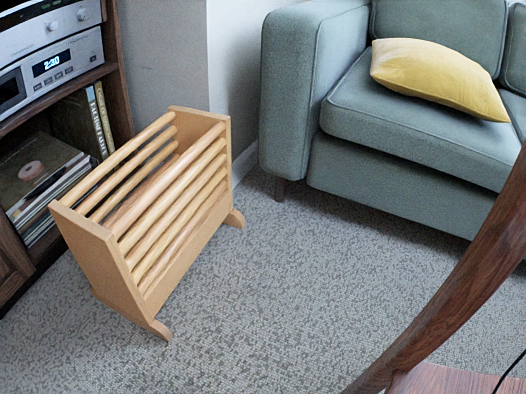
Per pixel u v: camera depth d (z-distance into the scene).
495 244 0.163
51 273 0.763
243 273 0.830
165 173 0.592
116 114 0.919
